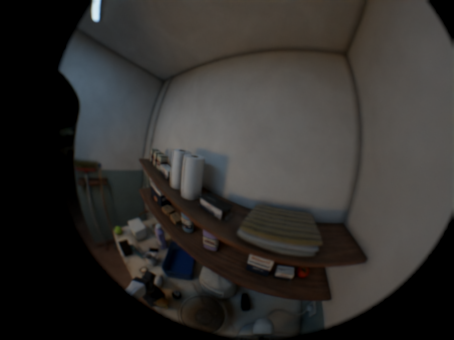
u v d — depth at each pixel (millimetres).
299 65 526
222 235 228
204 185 537
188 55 676
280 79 540
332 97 439
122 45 306
